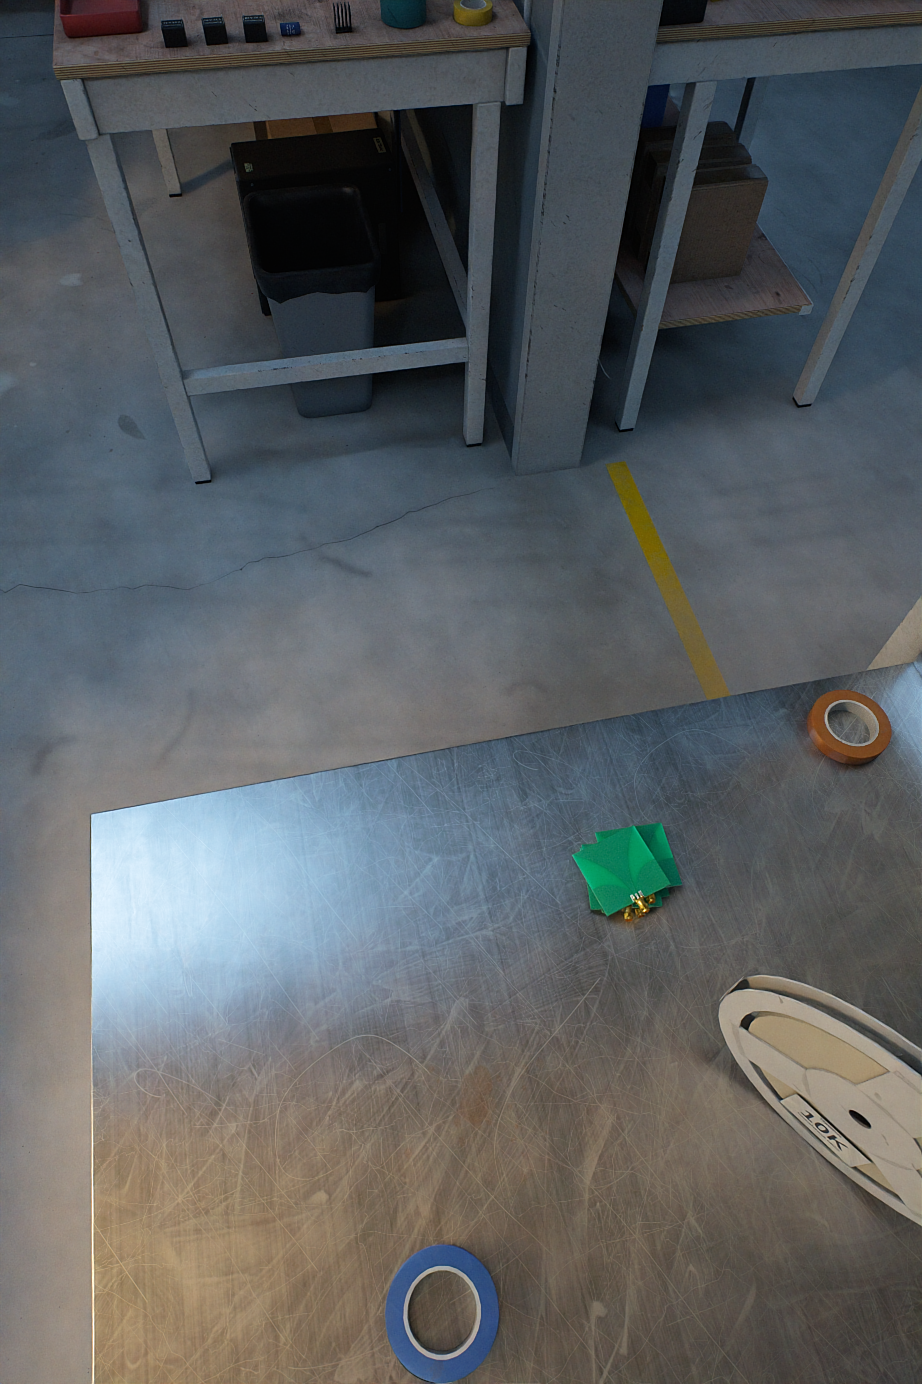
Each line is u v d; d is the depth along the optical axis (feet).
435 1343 1.605
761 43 4.861
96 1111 1.789
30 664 5.767
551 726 5.633
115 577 6.164
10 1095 4.424
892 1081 1.384
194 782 5.356
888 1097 1.426
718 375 7.482
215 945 1.971
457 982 1.943
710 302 6.390
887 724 2.277
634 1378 1.587
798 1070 1.616
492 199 5.310
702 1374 1.592
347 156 6.920
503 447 6.952
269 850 2.092
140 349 7.446
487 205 5.334
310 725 5.587
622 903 2.002
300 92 4.622
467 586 6.211
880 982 1.970
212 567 6.235
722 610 6.163
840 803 2.199
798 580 6.325
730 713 2.328
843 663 5.956
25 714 5.570
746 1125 1.809
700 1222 1.717
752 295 6.449
